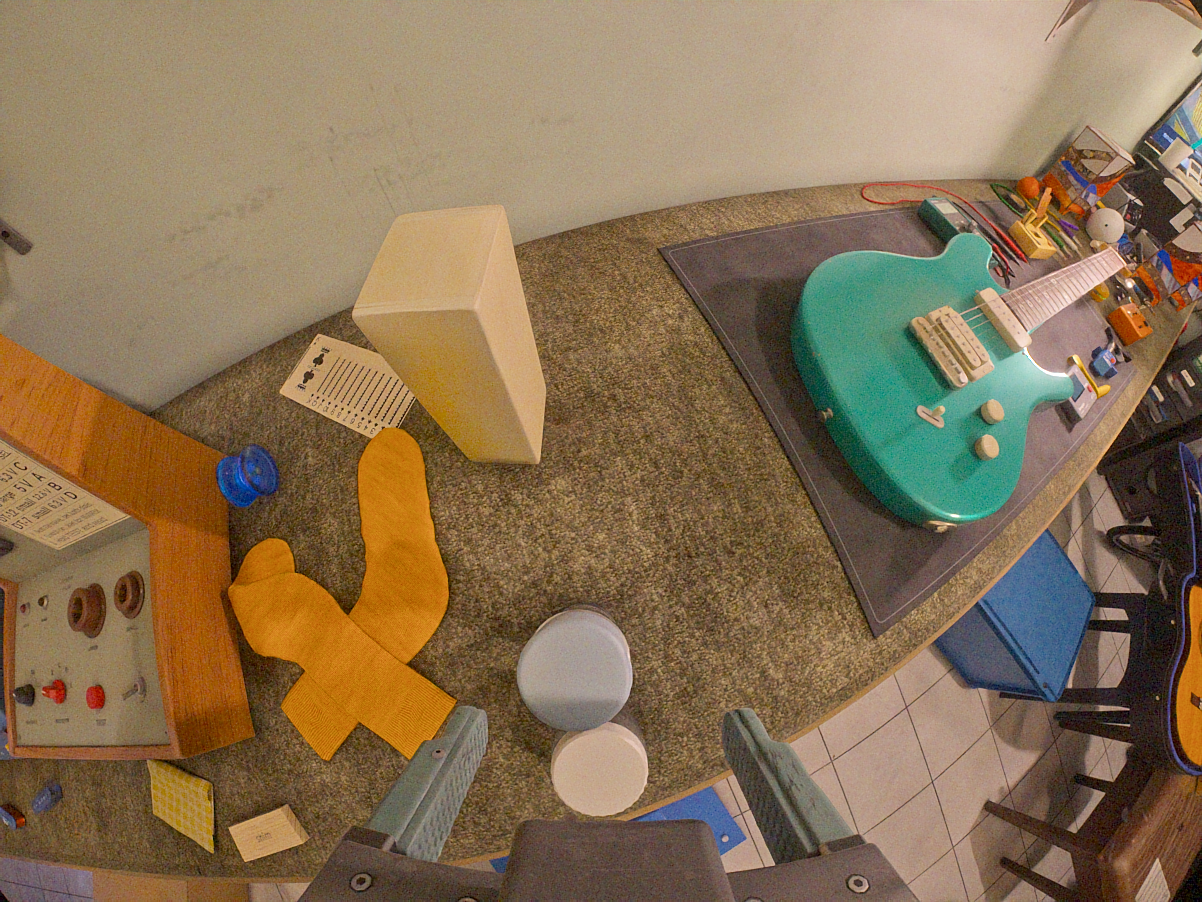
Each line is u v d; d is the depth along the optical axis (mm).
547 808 245
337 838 223
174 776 217
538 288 434
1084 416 363
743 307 417
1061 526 1045
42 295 195
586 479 350
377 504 334
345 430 372
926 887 621
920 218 506
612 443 362
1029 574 713
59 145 127
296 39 178
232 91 184
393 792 79
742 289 428
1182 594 416
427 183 345
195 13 125
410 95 260
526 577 319
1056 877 515
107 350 287
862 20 275
